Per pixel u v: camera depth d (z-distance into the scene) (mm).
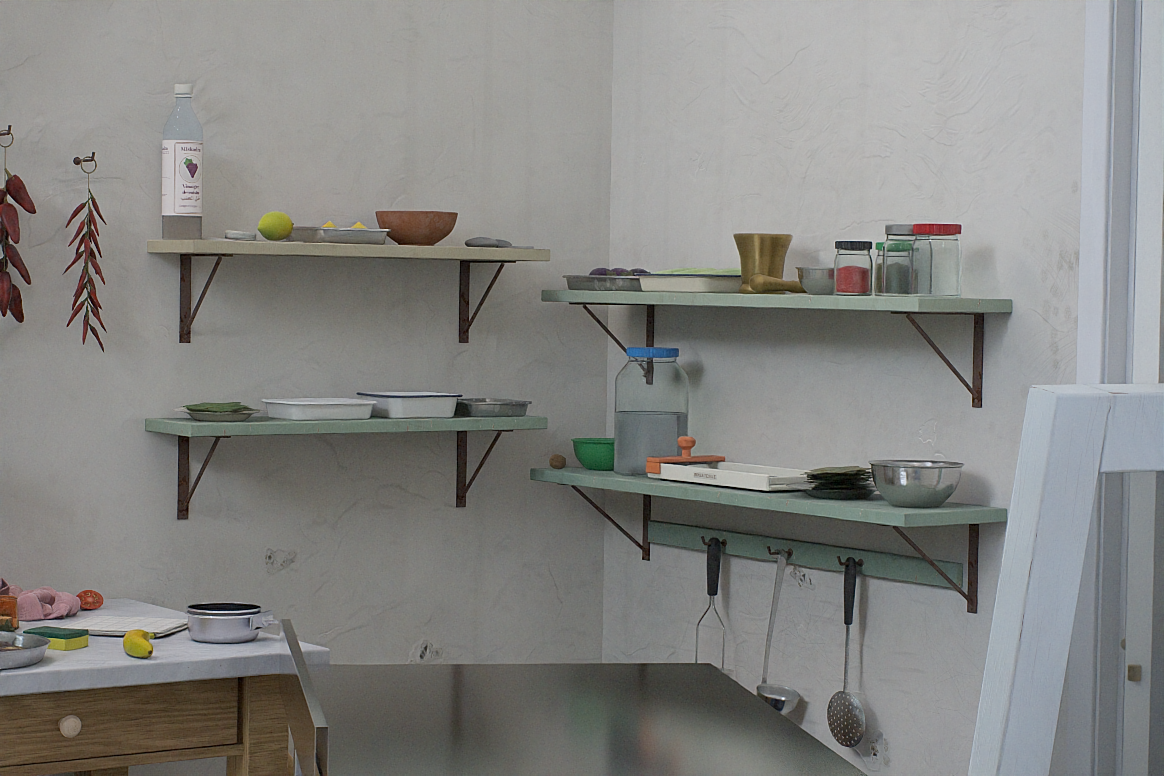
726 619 5119
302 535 5033
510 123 5271
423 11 5141
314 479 5043
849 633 4751
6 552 4683
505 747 3435
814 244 4893
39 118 4684
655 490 4907
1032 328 4432
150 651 4027
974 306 4416
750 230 5048
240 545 4956
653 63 5298
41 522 4719
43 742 3968
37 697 3960
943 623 4617
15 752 3943
